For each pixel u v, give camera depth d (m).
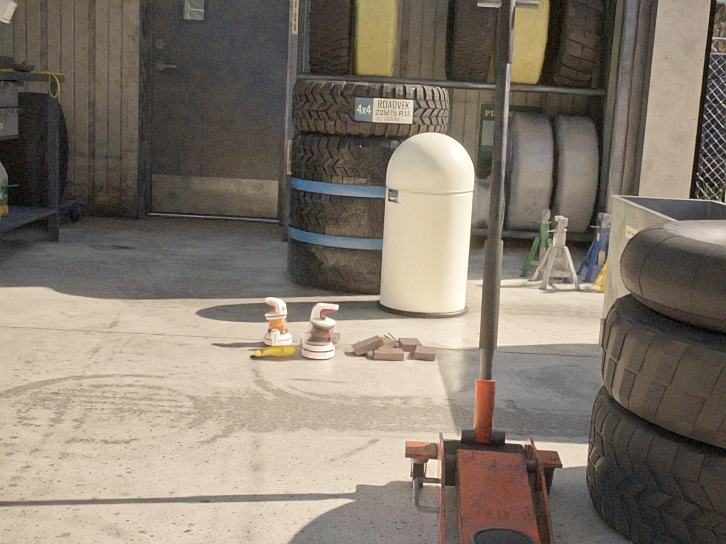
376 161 4.336
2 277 4.386
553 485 2.325
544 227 5.136
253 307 4.052
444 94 4.511
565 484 2.335
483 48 5.591
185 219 6.614
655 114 5.225
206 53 6.540
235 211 6.724
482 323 2.257
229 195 6.704
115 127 6.423
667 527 1.919
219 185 6.692
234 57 6.545
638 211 3.323
